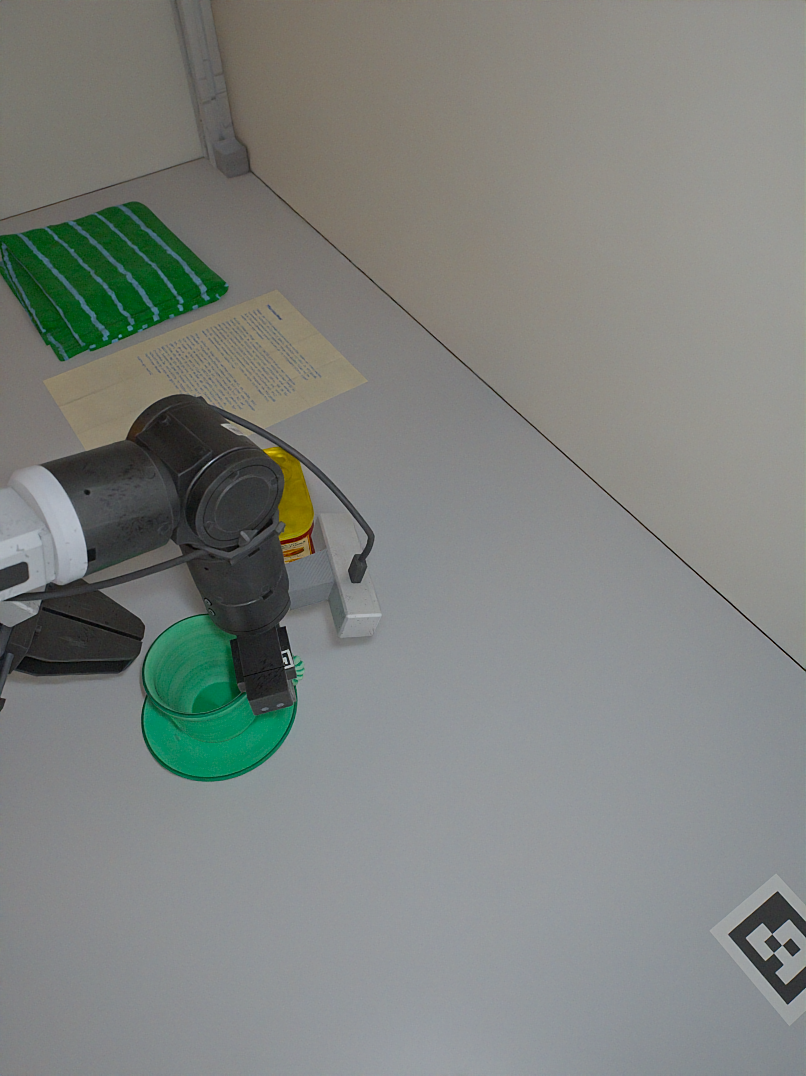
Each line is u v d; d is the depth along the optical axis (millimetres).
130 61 1089
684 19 508
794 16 452
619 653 692
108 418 879
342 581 537
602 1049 516
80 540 378
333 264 1052
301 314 987
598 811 609
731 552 691
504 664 687
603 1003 532
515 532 775
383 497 804
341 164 960
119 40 1066
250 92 1082
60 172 1129
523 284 767
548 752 638
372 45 800
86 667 566
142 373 924
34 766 637
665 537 758
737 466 640
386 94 817
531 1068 511
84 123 1106
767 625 694
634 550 759
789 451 590
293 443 852
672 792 617
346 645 700
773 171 503
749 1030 522
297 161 1056
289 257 1063
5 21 986
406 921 564
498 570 747
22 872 588
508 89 666
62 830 606
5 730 656
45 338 953
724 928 558
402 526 781
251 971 546
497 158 717
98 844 599
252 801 617
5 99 1037
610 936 556
